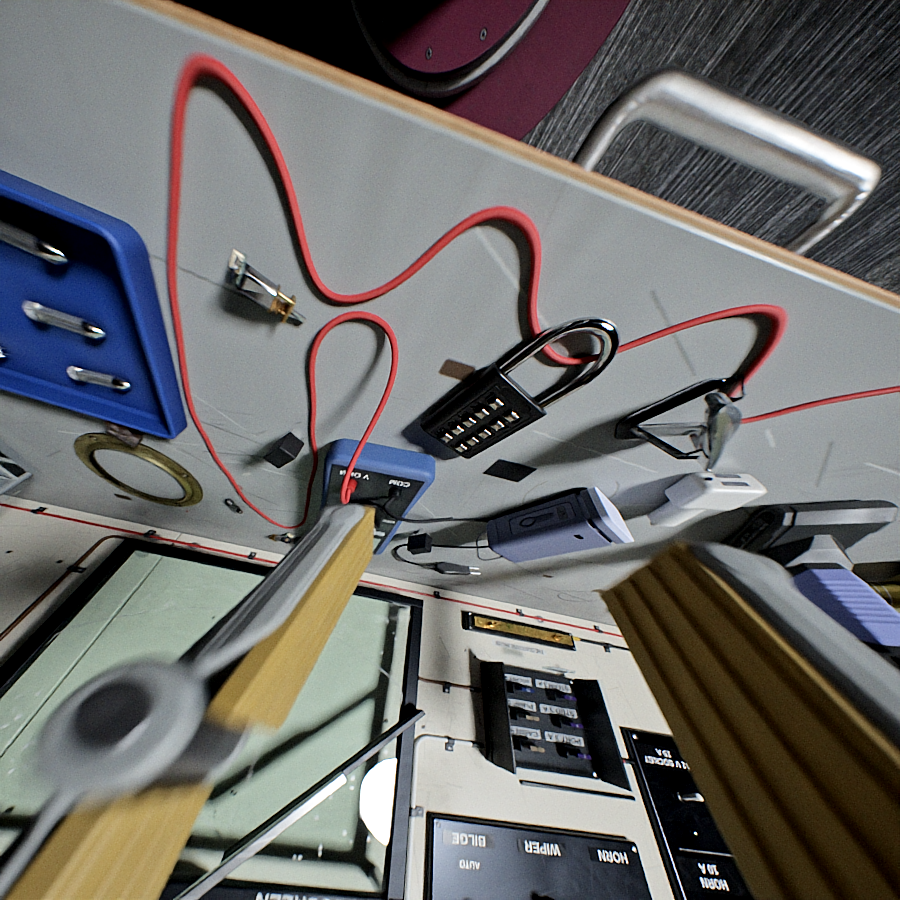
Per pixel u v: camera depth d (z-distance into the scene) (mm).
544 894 284
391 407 185
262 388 187
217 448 250
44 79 94
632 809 354
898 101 397
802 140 111
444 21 344
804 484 188
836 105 406
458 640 439
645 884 306
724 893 316
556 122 452
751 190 479
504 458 208
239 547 452
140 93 93
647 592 56
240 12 413
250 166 104
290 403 195
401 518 198
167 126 99
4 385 198
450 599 475
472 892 273
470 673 412
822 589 189
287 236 119
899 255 515
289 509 327
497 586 442
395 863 248
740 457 178
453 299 129
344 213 110
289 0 383
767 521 207
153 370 166
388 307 136
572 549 231
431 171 98
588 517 203
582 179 95
